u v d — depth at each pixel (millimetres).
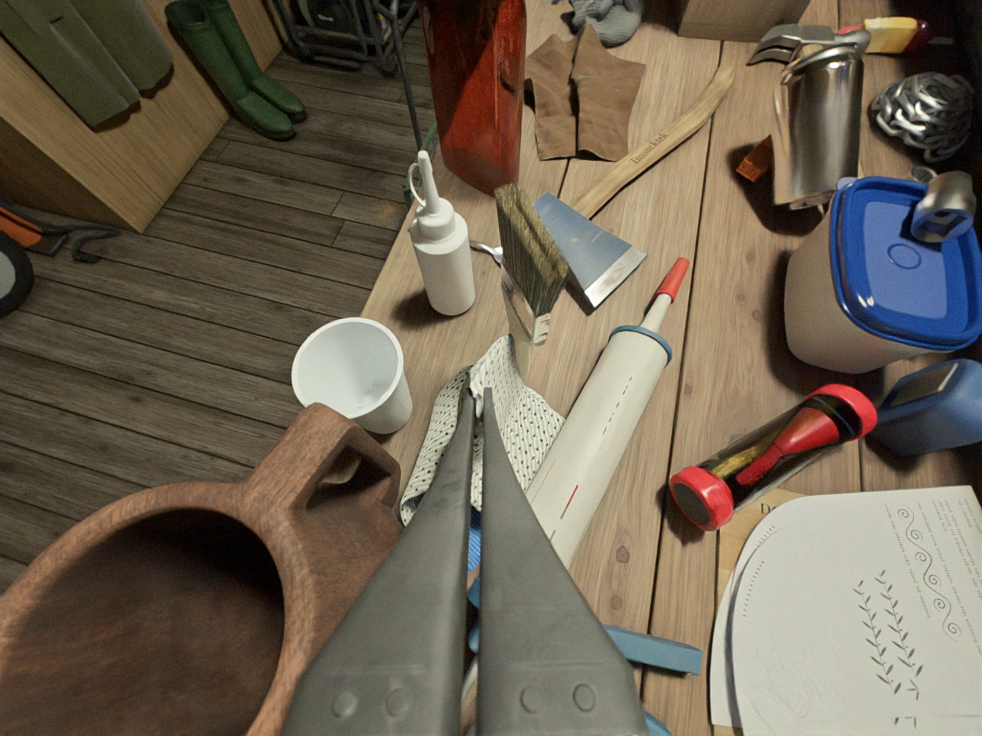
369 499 228
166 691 177
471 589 255
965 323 273
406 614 97
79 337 1379
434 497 128
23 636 130
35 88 1161
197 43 1422
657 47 510
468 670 245
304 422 157
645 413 333
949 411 267
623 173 406
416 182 1632
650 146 419
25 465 1220
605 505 307
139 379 1321
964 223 277
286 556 137
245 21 1736
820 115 340
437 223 270
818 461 318
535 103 458
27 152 1240
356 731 79
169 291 1447
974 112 470
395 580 105
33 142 1186
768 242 397
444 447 272
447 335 361
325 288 1448
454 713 84
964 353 352
